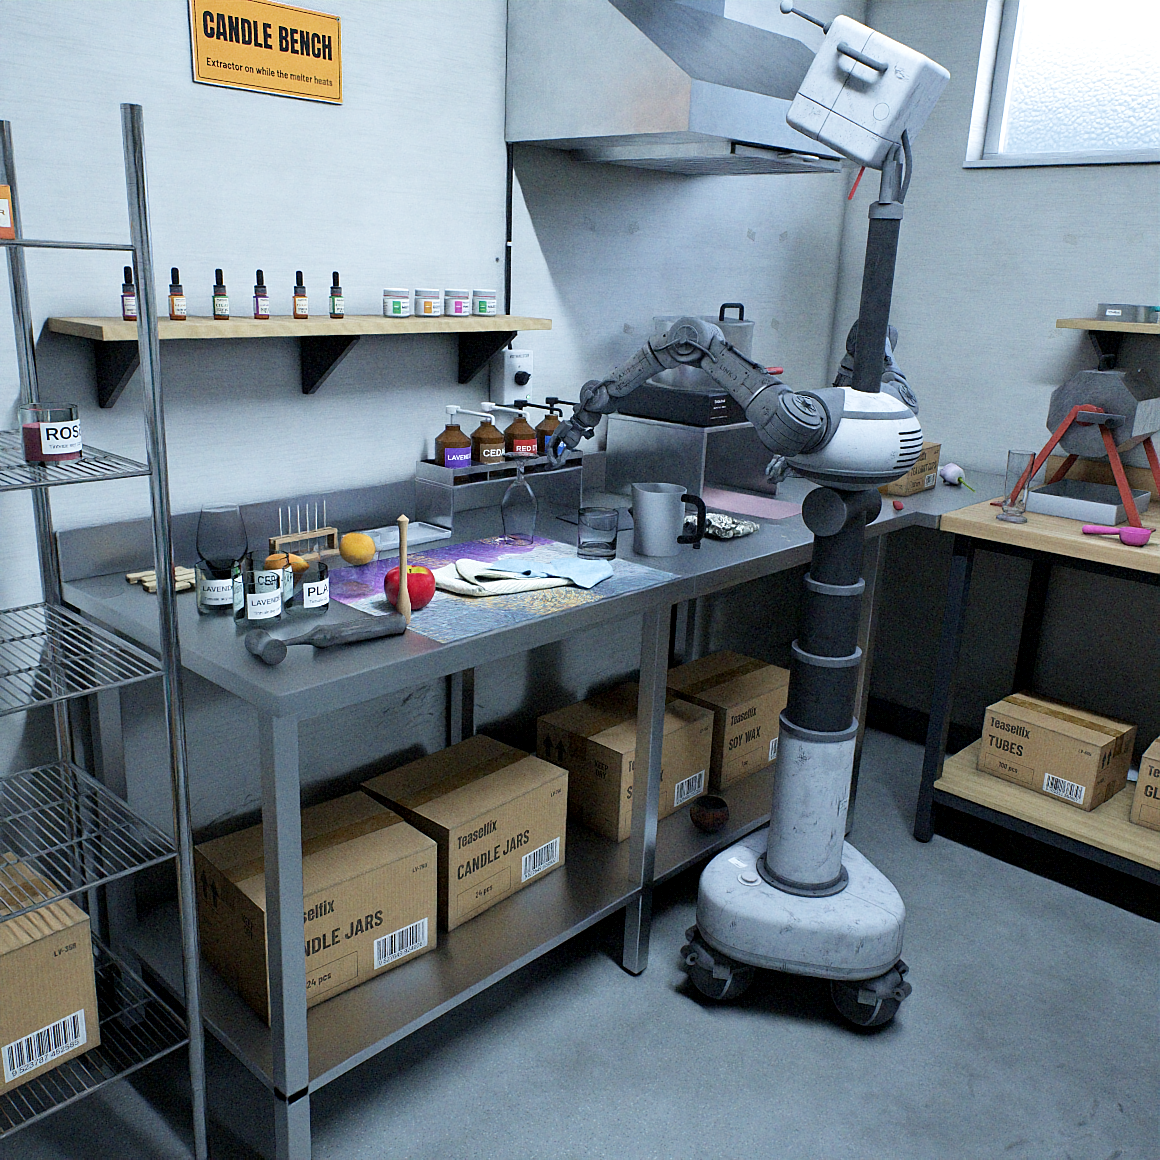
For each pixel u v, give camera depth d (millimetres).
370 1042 1796
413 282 2287
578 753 2459
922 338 3315
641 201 2735
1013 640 3288
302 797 2376
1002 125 3151
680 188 2831
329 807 2091
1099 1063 2144
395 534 2263
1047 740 2784
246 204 1983
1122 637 3071
